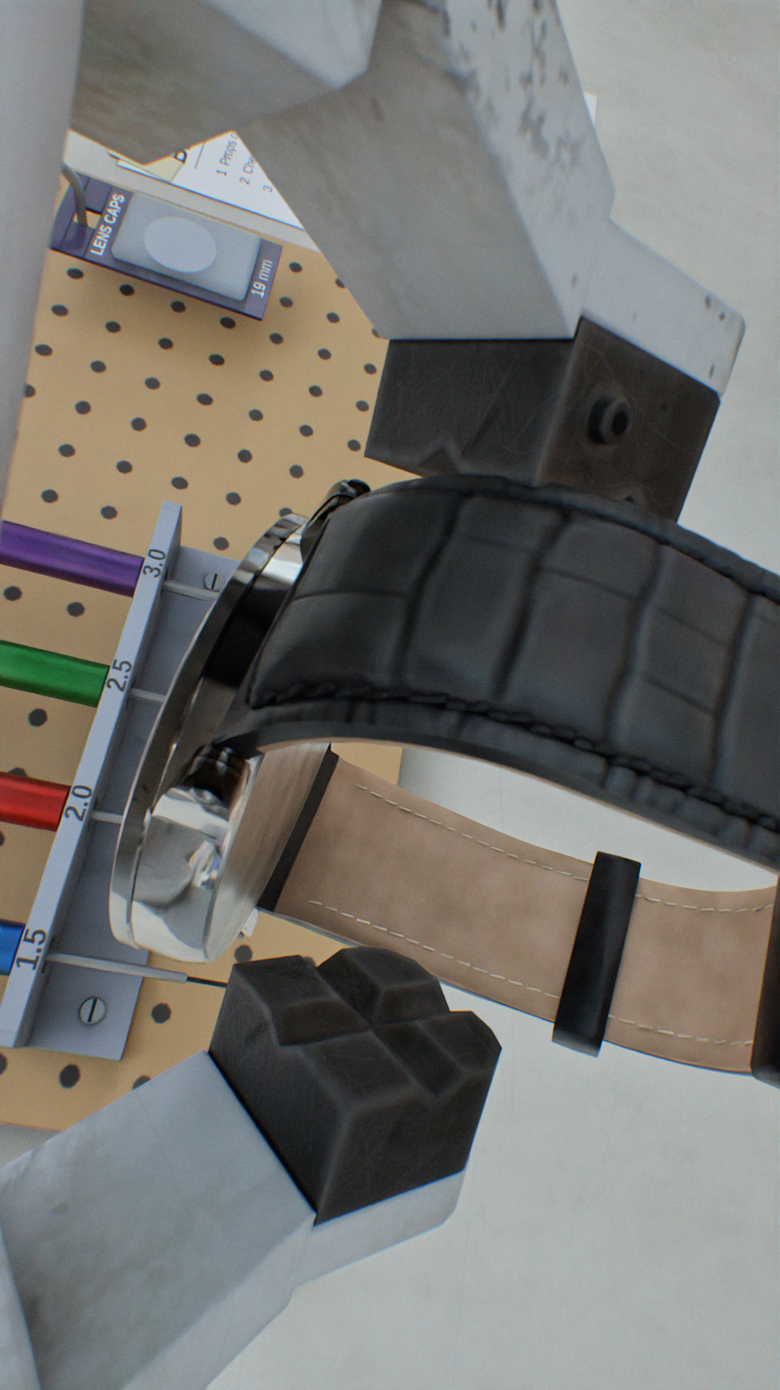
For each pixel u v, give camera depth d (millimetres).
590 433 51
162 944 64
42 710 349
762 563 504
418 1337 324
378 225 50
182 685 57
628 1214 358
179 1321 54
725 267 591
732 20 695
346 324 460
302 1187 61
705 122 643
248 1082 67
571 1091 370
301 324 453
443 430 56
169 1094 69
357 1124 59
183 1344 54
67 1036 303
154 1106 68
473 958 93
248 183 508
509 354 52
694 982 88
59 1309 56
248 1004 68
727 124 649
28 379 401
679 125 634
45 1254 59
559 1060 373
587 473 52
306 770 81
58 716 349
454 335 55
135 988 314
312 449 427
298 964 73
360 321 464
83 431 398
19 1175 65
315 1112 60
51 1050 301
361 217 51
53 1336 55
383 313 58
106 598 372
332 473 425
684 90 650
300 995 69
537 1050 372
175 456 406
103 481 392
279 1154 63
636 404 52
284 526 66
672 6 681
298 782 78
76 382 406
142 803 57
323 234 55
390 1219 64
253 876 73
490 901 96
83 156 484
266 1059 66
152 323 429
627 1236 355
